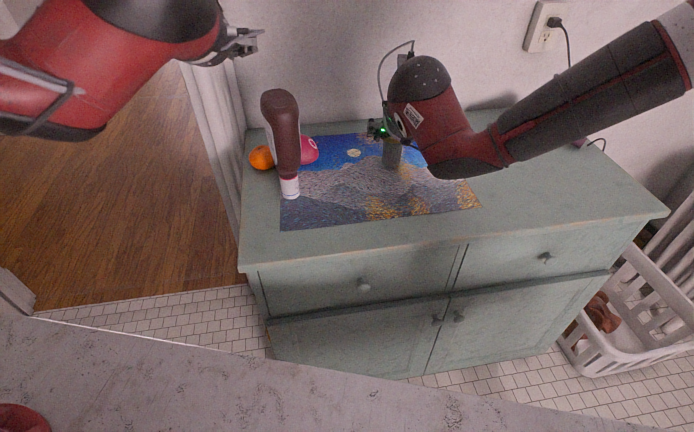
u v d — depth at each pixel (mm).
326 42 934
